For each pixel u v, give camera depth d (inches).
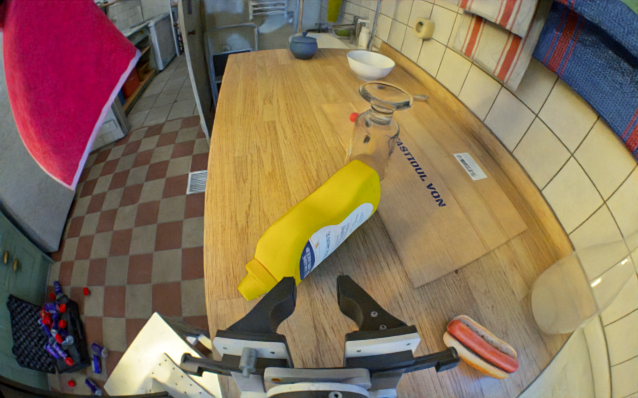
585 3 3.36
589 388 4.84
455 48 17.73
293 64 25.81
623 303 5.25
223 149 15.51
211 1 45.17
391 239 12.40
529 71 12.25
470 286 11.02
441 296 10.64
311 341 8.98
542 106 12.24
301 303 10.00
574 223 10.87
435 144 18.08
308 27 61.31
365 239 12.37
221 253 10.99
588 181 9.38
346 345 4.42
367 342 4.42
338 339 9.14
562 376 6.97
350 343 4.42
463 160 17.33
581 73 7.13
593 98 6.94
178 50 118.50
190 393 16.38
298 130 17.44
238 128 17.08
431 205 14.02
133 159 60.35
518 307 10.15
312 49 25.48
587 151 9.10
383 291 10.68
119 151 62.11
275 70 24.33
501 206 14.71
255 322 5.30
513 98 14.77
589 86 6.90
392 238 12.34
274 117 18.28
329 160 15.73
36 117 2.44
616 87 4.79
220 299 9.58
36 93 2.08
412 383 7.92
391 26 28.75
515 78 12.93
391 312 10.06
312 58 27.64
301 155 15.77
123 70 4.43
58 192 38.10
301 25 57.01
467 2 12.23
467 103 20.26
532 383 6.97
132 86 79.85
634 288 4.53
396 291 10.72
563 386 6.40
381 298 10.46
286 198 13.48
